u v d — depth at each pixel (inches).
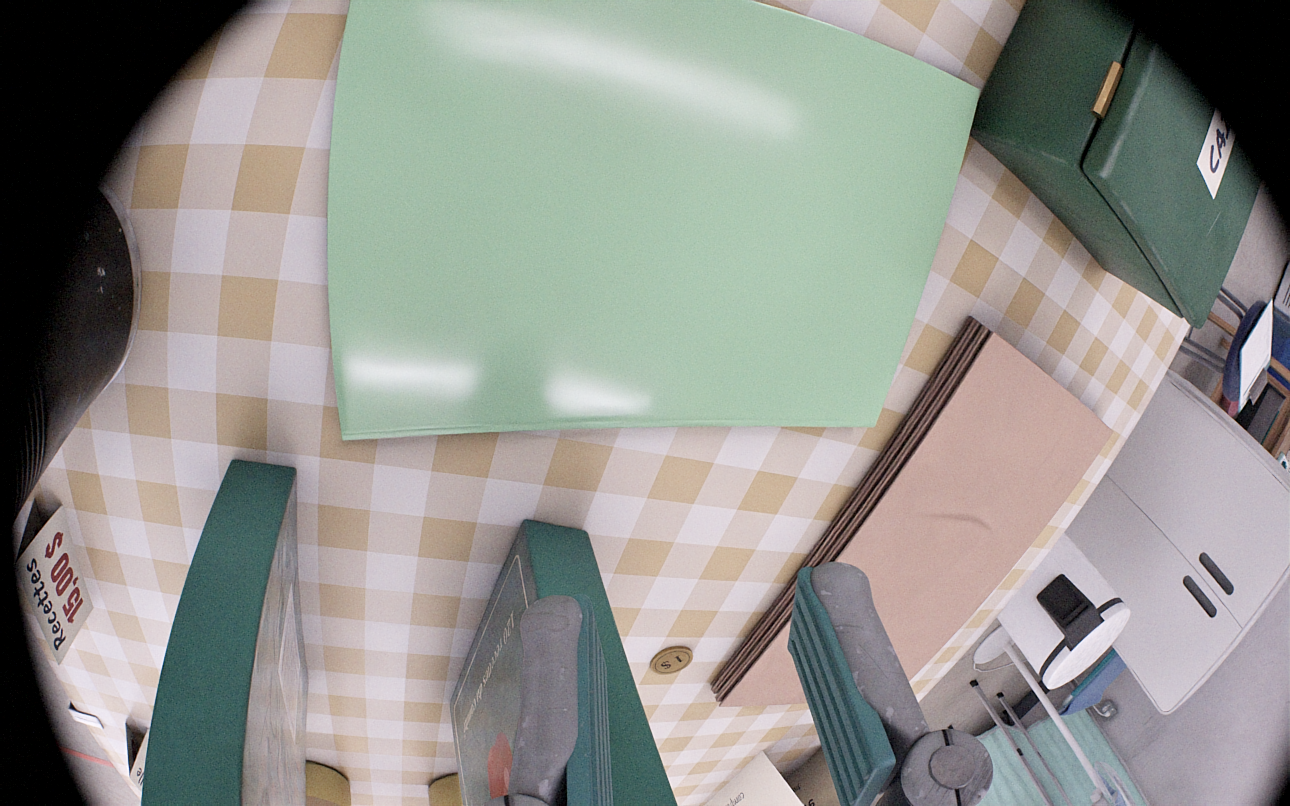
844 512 12.67
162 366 6.17
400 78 4.98
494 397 8.23
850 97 6.67
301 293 6.57
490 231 6.70
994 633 92.63
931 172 7.74
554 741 3.40
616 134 6.35
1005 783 88.09
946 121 7.17
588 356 8.30
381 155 5.55
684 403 9.31
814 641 4.19
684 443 10.32
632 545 11.48
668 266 7.77
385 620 10.77
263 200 5.52
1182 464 52.09
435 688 12.52
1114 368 12.85
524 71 5.46
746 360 9.13
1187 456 51.31
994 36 6.50
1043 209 9.09
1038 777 90.40
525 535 9.97
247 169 5.14
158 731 4.03
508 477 9.65
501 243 6.85
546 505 10.26
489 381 8.05
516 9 4.86
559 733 3.44
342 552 9.46
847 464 11.87
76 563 7.05
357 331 6.89
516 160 6.20
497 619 10.50
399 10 4.36
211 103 4.25
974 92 6.87
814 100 6.62
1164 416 54.17
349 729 12.66
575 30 5.26
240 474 7.40
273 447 7.79
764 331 8.88
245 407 7.20
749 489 11.48
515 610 9.70
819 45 6.05
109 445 6.36
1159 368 13.64
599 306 7.86
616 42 5.51
